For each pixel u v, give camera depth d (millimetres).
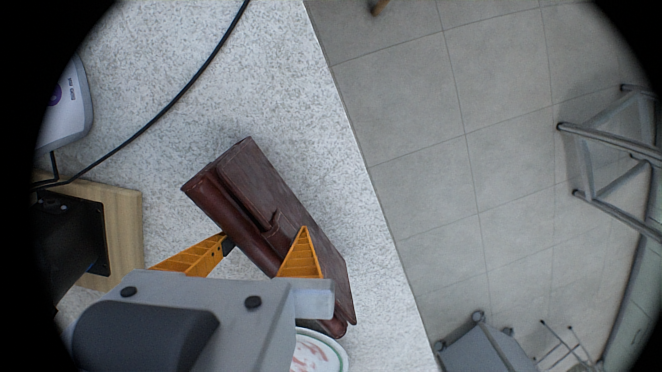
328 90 234
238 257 299
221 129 237
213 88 221
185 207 264
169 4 186
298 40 213
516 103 1171
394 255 326
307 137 250
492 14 990
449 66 1067
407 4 945
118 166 236
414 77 1071
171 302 94
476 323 1730
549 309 1906
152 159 239
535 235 1542
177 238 278
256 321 88
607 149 1346
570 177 1393
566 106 1205
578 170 1380
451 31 1006
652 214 1569
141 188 249
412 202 1330
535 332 2020
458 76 1089
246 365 71
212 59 208
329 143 255
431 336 1829
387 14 954
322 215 289
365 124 1131
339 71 1026
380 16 955
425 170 1262
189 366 67
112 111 215
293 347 116
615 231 1645
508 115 1192
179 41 200
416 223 1389
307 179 269
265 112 236
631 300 1885
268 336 83
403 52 1023
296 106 237
